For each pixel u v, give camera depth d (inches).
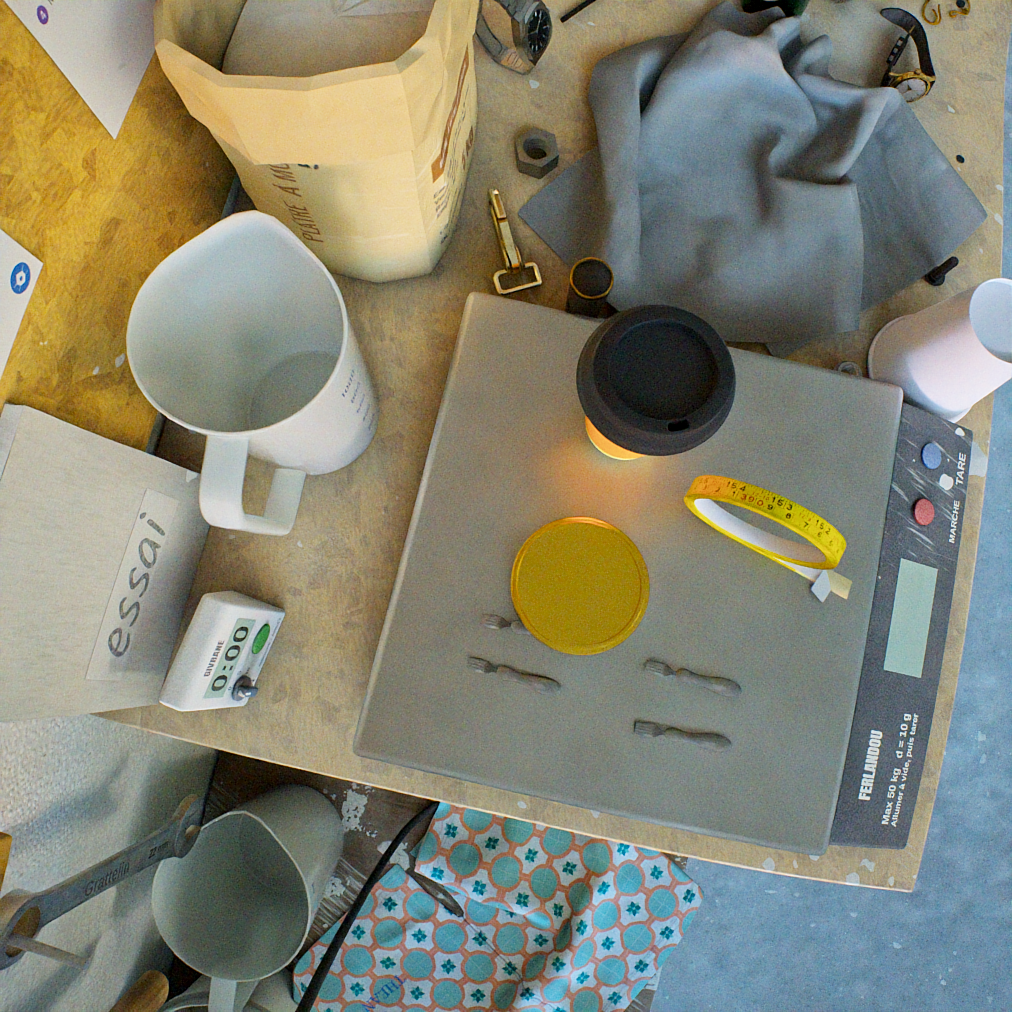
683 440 14.80
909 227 22.51
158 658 19.75
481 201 22.63
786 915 49.13
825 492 18.99
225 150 17.13
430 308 22.08
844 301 21.56
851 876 19.87
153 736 25.96
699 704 18.13
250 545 20.91
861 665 18.42
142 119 15.96
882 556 19.39
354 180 16.69
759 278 22.01
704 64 21.49
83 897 16.88
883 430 19.27
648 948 32.17
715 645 18.35
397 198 17.71
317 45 15.81
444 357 21.86
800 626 18.47
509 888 31.57
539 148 22.93
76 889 16.50
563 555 18.13
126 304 17.44
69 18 12.48
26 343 14.16
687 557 18.67
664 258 22.38
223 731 20.14
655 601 18.48
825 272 21.79
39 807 18.88
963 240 22.11
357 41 15.76
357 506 21.14
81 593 16.42
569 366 19.36
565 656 18.23
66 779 20.22
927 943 48.86
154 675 19.71
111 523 16.97
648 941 32.22
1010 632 52.35
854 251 21.59
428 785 20.04
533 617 17.80
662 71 22.66
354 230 18.70
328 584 20.79
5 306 13.18
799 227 21.60
